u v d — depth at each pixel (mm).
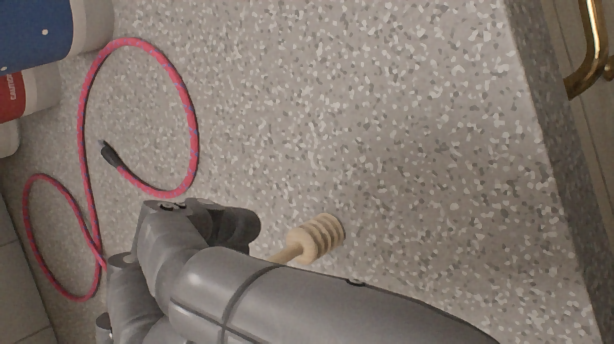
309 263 277
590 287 216
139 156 406
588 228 225
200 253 108
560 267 217
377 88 251
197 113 345
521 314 234
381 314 91
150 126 385
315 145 286
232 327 97
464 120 227
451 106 229
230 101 321
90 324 564
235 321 97
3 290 612
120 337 120
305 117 285
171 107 362
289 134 296
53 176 521
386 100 249
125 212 445
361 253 286
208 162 352
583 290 214
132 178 412
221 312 98
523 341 237
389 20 237
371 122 258
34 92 438
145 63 367
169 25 339
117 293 138
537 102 210
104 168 448
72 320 596
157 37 350
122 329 121
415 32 230
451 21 218
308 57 272
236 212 170
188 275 104
